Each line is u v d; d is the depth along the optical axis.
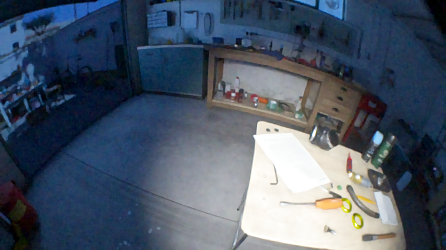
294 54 1.797
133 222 1.049
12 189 0.679
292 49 1.761
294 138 0.623
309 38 1.418
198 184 1.315
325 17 1.160
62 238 0.868
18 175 1.037
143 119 2.098
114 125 2.009
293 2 1.282
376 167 0.463
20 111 2.729
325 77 1.346
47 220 0.949
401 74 0.813
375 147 0.433
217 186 1.299
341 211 0.349
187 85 2.389
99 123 2.071
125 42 2.067
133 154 1.581
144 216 1.090
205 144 1.698
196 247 0.932
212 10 1.792
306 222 0.345
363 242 0.253
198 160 1.521
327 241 0.292
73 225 0.968
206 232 1.011
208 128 1.924
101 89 3.296
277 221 0.358
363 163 0.501
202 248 0.927
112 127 1.974
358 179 0.403
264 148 0.569
